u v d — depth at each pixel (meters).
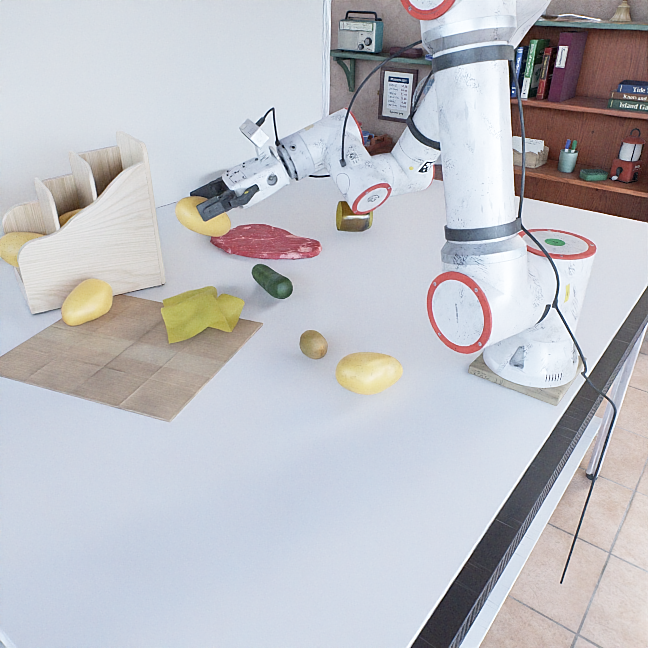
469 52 0.701
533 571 1.699
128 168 1.114
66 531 0.680
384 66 3.115
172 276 1.287
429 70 2.994
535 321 0.834
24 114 1.315
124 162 1.234
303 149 1.038
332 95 3.395
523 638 1.522
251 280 1.277
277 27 1.844
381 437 0.834
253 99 1.857
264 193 1.036
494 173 0.743
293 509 0.715
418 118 0.985
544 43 2.489
